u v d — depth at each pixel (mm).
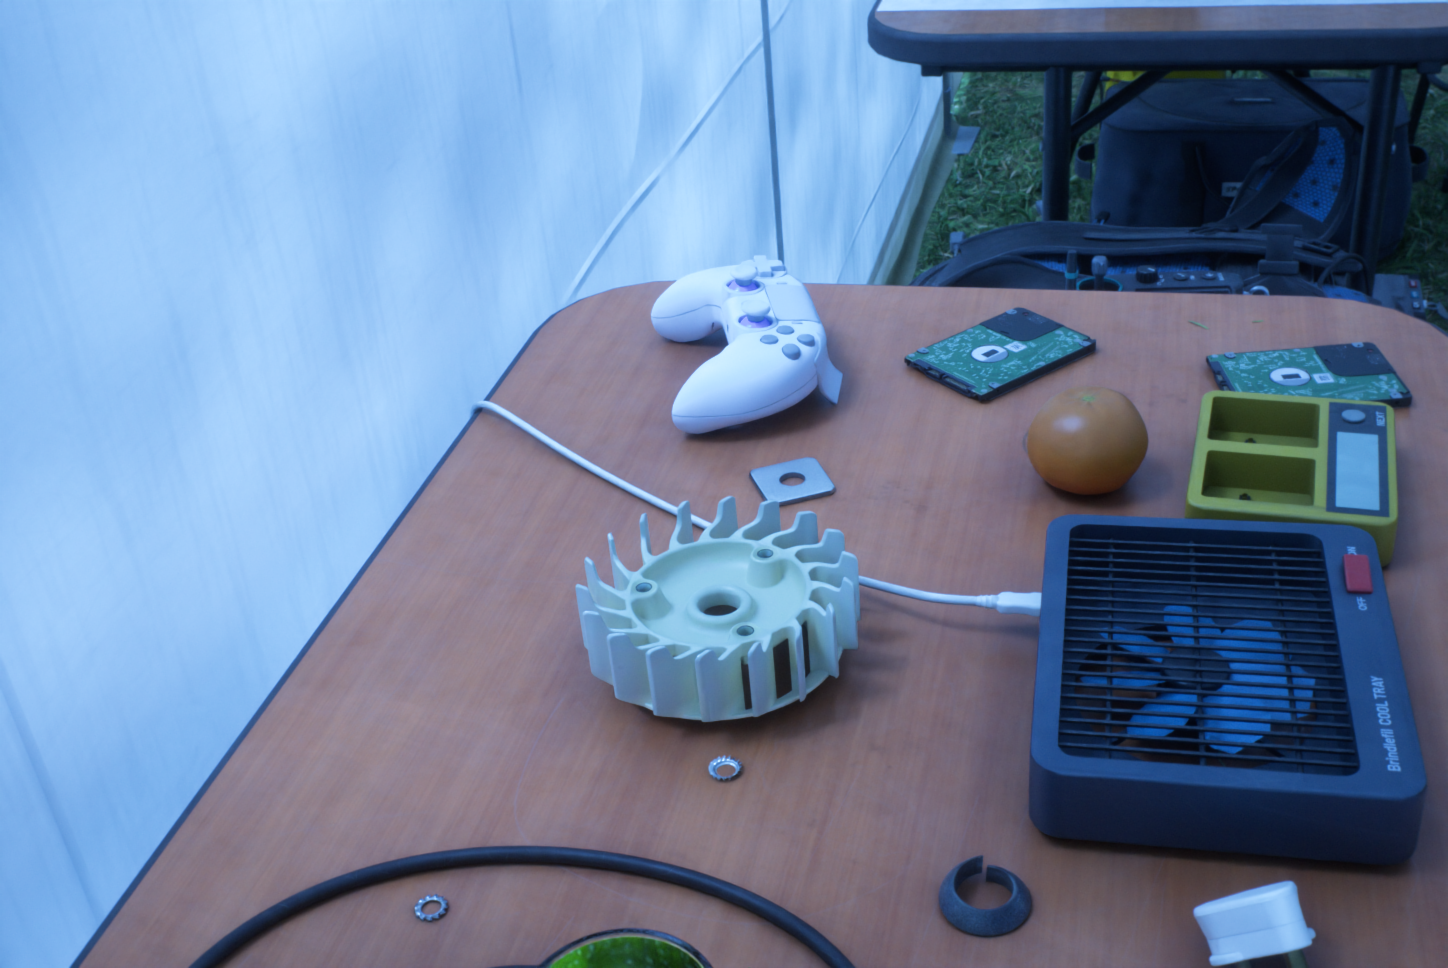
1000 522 889
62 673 707
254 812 743
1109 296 1107
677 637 781
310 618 913
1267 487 879
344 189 920
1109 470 877
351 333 937
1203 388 992
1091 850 679
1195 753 669
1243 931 598
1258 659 715
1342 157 1642
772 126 1915
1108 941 637
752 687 737
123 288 727
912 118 2983
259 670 861
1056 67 1670
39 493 685
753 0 1801
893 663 794
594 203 1333
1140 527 800
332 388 920
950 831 695
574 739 767
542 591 871
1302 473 868
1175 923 642
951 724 753
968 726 750
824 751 744
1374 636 714
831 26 2230
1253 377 984
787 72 1985
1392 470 846
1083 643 778
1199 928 639
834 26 2250
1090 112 1740
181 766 797
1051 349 1036
